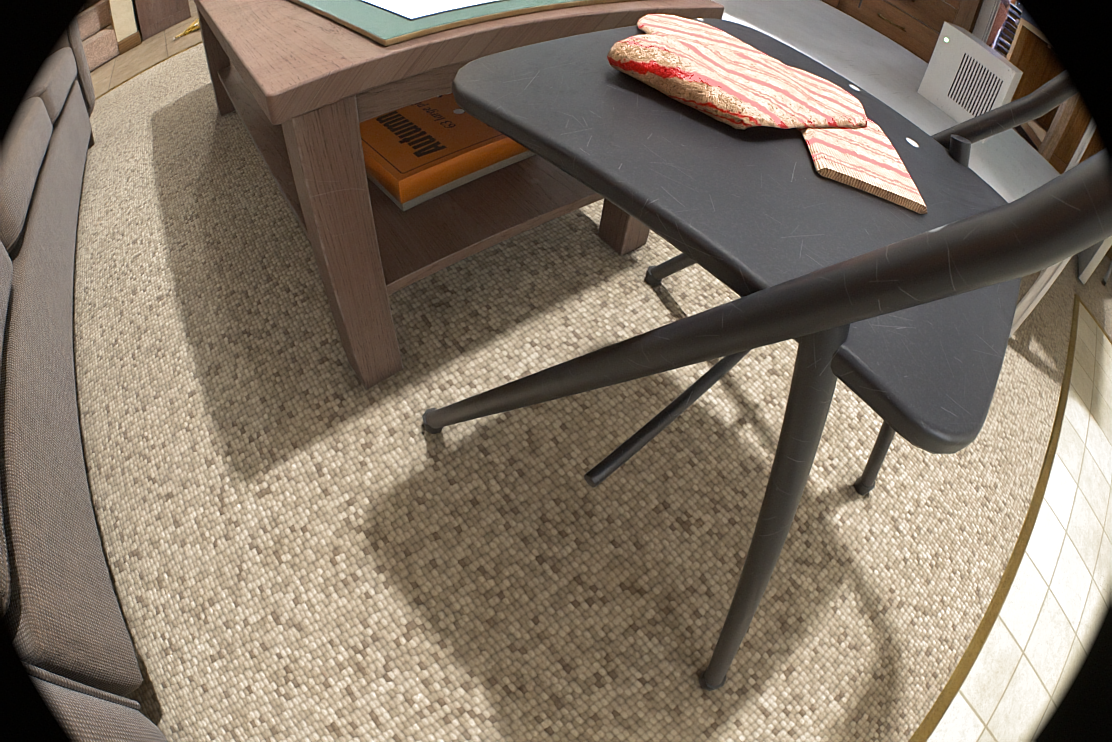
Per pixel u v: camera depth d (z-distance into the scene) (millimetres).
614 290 839
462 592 571
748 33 437
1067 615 539
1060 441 756
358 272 552
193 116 1142
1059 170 1684
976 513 659
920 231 268
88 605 336
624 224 833
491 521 622
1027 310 807
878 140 317
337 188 458
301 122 382
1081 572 584
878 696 507
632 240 868
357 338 623
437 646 534
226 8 511
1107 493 686
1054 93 235
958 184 323
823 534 637
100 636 327
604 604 576
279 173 747
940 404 194
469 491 640
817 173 284
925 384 200
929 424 189
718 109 288
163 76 1363
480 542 606
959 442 188
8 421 319
